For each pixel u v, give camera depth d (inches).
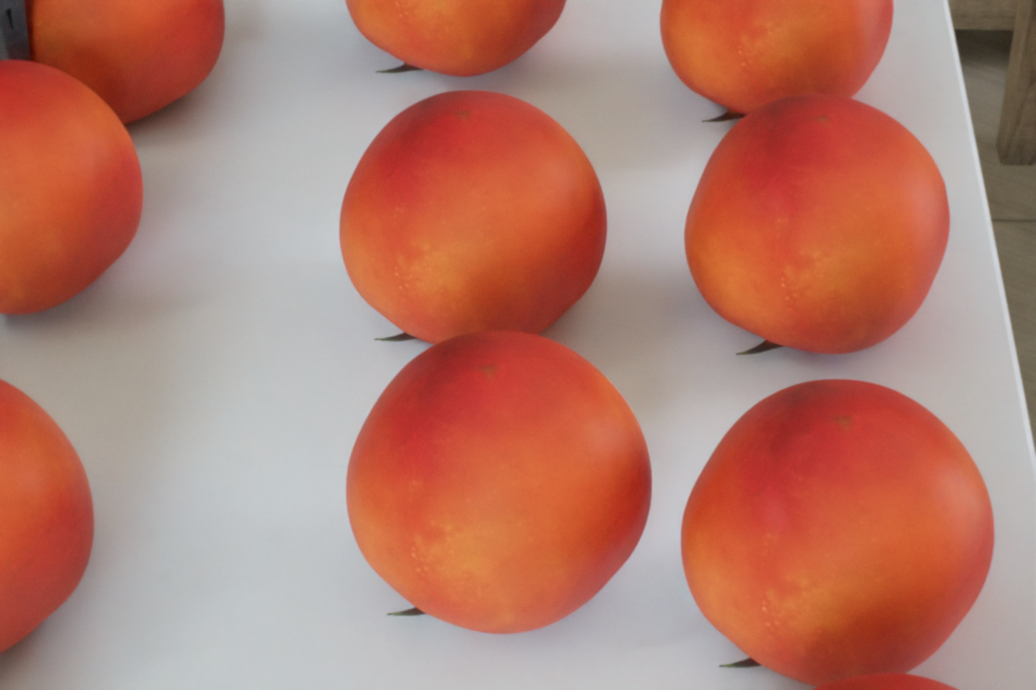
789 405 15.38
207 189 20.41
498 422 15.24
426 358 15.84
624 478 15.59
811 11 19.98
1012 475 17.60
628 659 16.14
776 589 14.92
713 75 20.48
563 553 15.31
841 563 14.75
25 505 15.18
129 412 18.11
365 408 18.17
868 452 14.95
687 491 17.46
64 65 20.06
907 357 18.68
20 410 15.59
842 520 14.76
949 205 20.28
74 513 15.62
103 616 16.42
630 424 15.83
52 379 18.41
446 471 15.19
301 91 21.61
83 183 18.12
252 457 17.72
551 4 21.28
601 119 21.28
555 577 15.38
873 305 17.74
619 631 16.35
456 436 15.23
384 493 15.46
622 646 16.23
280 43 22.25
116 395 18.27
